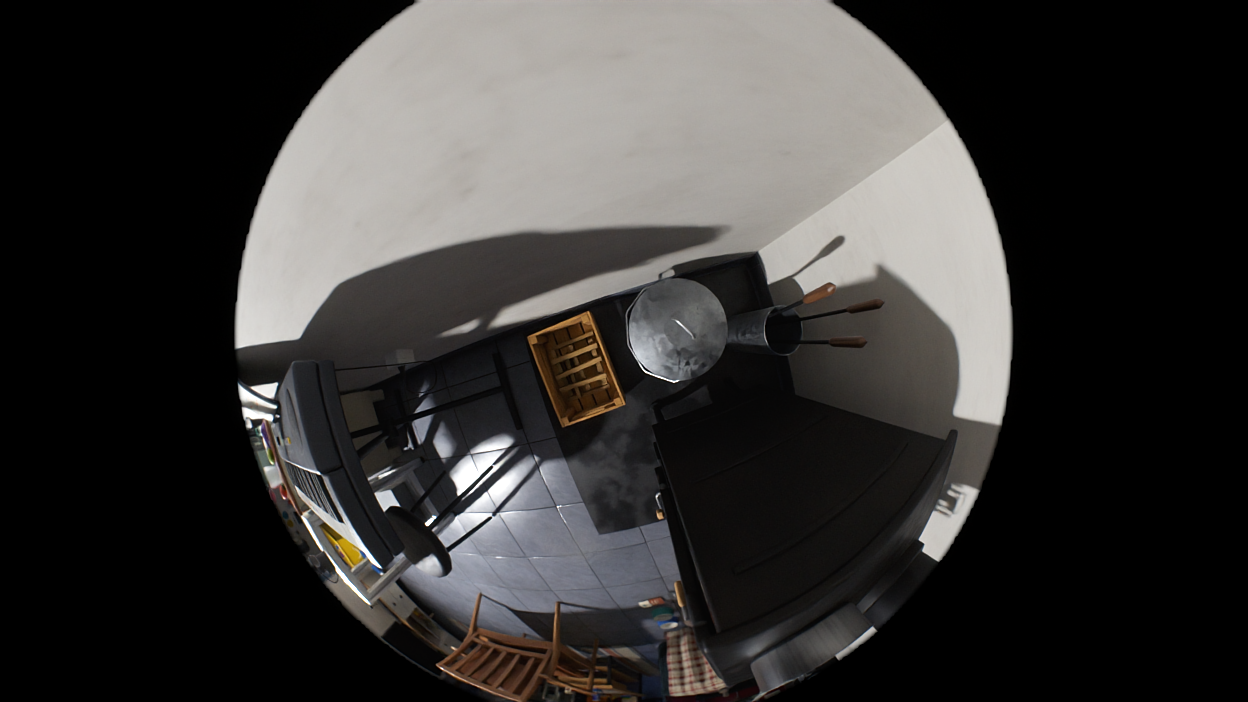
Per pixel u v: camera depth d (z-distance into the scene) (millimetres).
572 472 856
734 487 304
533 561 837
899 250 260
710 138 182
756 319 625
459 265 271
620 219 314
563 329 865
